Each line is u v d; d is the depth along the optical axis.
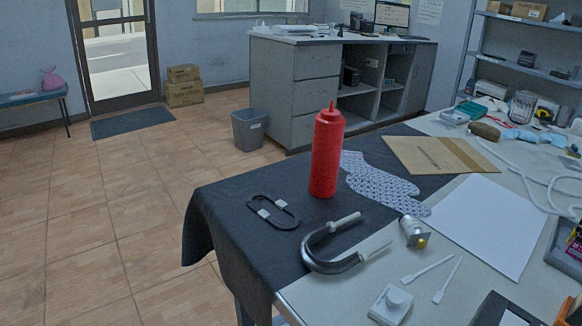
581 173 0.742
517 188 0.649
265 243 0.470
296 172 0.661
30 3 2.083
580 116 1.032
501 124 1.047
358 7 3.672
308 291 0.395
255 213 0.533
